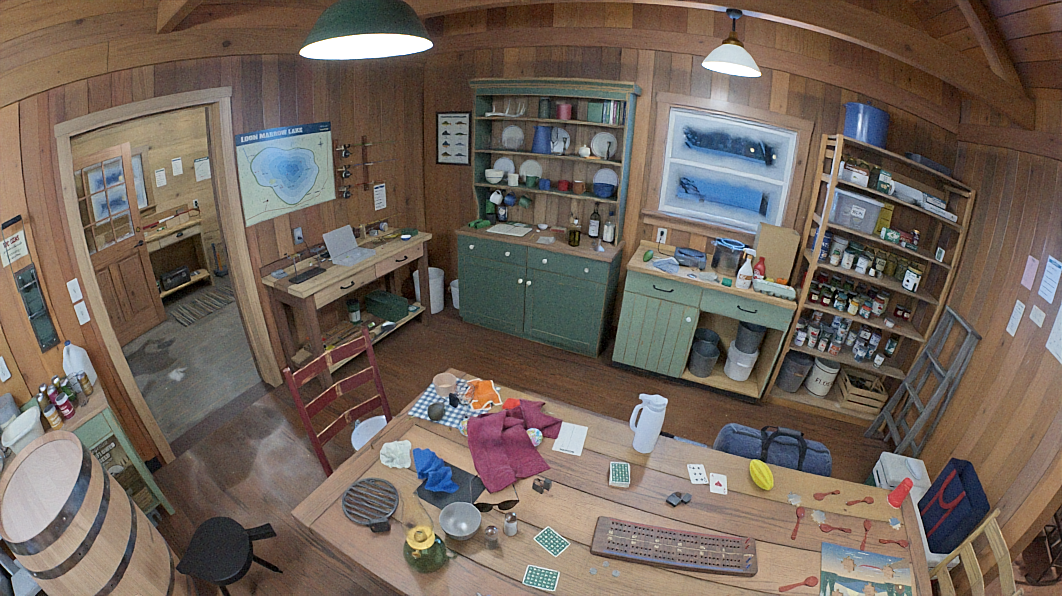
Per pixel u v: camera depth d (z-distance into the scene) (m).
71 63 0.717
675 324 2.670
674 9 2.171
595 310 2.950
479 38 2.844
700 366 2.764
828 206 1.966
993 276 1.178
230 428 2.176
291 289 2.197
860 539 0.861
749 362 2.677
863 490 1.039
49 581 0.380
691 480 1.189
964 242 1.510
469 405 1.511
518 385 2.852
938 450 1.469
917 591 0.603
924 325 1.980
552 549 0.977
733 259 2.499
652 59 2.419
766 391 2.644
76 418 0.980
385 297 3.246
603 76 2.629
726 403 2.693
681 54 2.313
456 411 1.476
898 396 1.985
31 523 0.420
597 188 2.791
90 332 1.257
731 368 2.780
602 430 1.413
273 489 1.830
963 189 1.489
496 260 3.149
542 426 1.402
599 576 0.899
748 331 2.597
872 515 0.931
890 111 1.734
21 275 0.793
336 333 2.918
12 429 0.659
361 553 0.914
